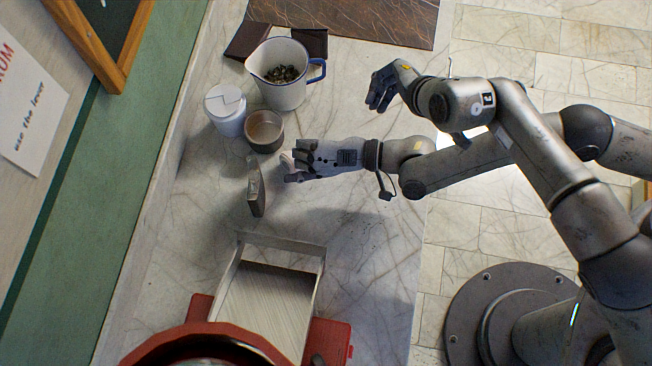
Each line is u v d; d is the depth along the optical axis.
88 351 0.958
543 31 2.298
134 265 1.050
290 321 0.919
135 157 1.004
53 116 0.720
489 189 2.053
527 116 0.737
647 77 2.219
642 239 0.651
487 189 2.053
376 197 1.178
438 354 1.847
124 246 1.028
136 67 0.942
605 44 2.274
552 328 1.419
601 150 0.873
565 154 0.698
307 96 1.264
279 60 1.231
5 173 0.650
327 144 1.052
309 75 1.284
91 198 0.868
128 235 1.037
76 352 0.914
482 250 1.972
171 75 1.105
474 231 1.997
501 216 2.016
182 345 0.680
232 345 0.639
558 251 1.970
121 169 0.956
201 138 1.227
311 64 1.294
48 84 0.697
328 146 1.051
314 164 1.056
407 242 1.143
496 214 2.019
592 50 2.265
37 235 0.737
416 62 1.295
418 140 1.045
